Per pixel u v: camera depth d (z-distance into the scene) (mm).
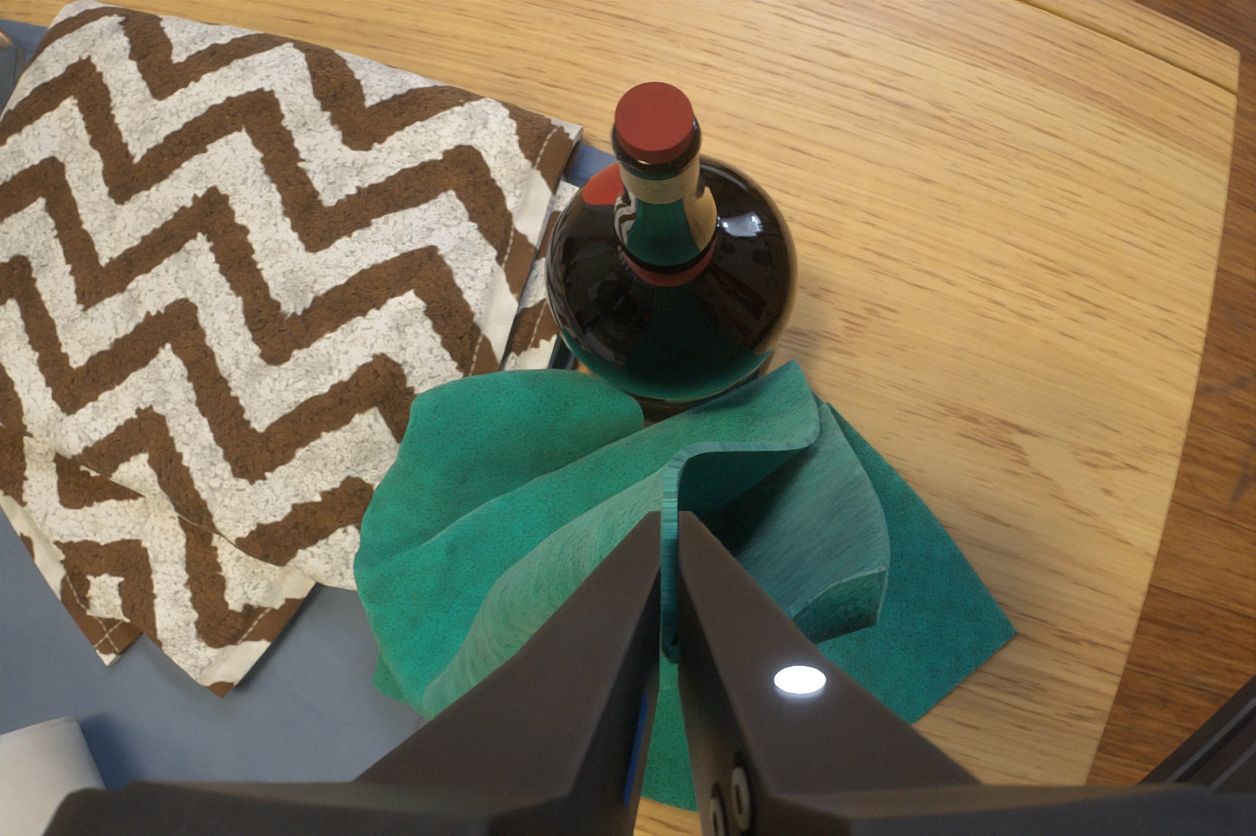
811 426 255
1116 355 317
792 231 323
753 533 243
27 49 339
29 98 291
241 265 290
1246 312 1088
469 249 296
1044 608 306
